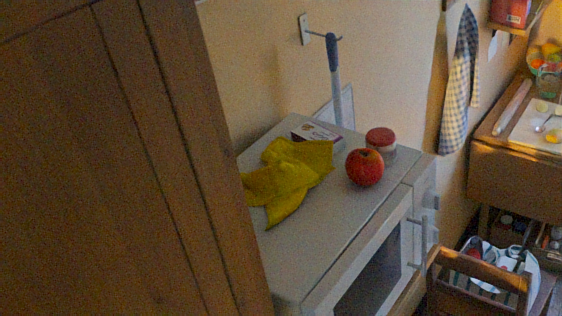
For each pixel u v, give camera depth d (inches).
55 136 19.59
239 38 45.64
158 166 23.93
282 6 49.14
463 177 113.80
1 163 18.29
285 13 49.75
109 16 20.03
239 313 32.52
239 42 45.77
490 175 109.56
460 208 118.74
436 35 80.41
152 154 23.46
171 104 23.64
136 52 21.40
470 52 87.81
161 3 21.64
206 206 27.24
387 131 46.58
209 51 43.23
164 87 23.00
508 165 106.43
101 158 21.41
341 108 56.48
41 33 18.18
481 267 78.27
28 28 17.72
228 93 46.34
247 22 45.92
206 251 28.27
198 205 26.76
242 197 29.35
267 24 48.10
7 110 17.96
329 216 42.92
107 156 21.61
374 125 71.34
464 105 87.45
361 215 43.13
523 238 123.61
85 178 21.07
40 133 19.10
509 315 83.47
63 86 19.31
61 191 20.39
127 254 23.89
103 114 20.94
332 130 50.66
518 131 106.58
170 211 25.32
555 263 122.31
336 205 43.80
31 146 18.96
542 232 130.68
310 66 55.33
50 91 18.98
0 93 17.64
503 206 113.02
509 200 111.47
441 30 81.48
